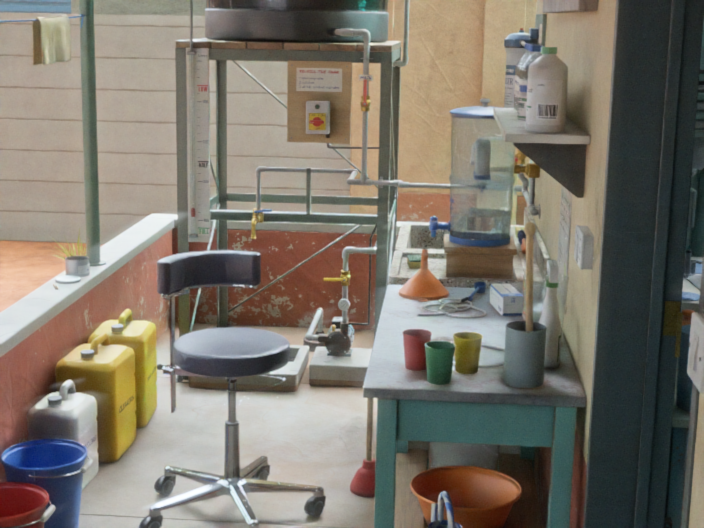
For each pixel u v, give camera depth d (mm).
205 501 4135
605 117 2715
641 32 2560
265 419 4985
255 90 8372
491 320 3559
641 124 2600
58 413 4106
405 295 3816
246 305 6466
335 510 4080
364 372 5424
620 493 2778
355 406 5173
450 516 3086
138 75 8418
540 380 2923
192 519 3987
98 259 5193
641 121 2599
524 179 4961
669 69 2559
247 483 4008
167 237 6309
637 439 2748
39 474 3727
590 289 2881
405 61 5924
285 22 5153
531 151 3063
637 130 2603
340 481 4335
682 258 2653
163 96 8434
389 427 2914
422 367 3034
